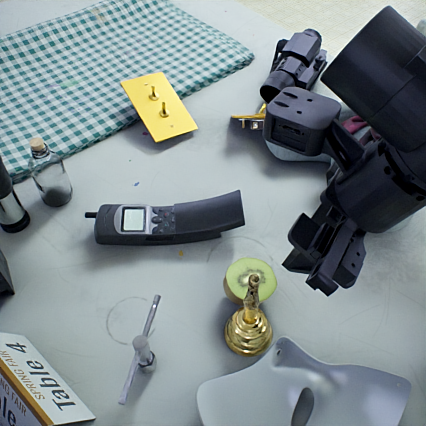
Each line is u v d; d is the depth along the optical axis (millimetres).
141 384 450
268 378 452
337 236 327
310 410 438
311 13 2410
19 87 741
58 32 820
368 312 507
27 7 932
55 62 790
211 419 405
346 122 589
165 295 514
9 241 556
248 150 672
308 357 453
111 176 631
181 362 465
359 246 341
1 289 494
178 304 507
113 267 536
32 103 715
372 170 313
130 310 501
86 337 480
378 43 267
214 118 718
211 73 779
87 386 447
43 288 516
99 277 527
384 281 533
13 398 392
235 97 754
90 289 517
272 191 620
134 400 440
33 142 528
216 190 619
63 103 717
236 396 436
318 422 429
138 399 441
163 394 444
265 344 473
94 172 635
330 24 2340
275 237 570
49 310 499
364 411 426
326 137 325
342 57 274
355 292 523
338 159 330
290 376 447
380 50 267
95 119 691
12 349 434
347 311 507
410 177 304
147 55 811
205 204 564
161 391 446
